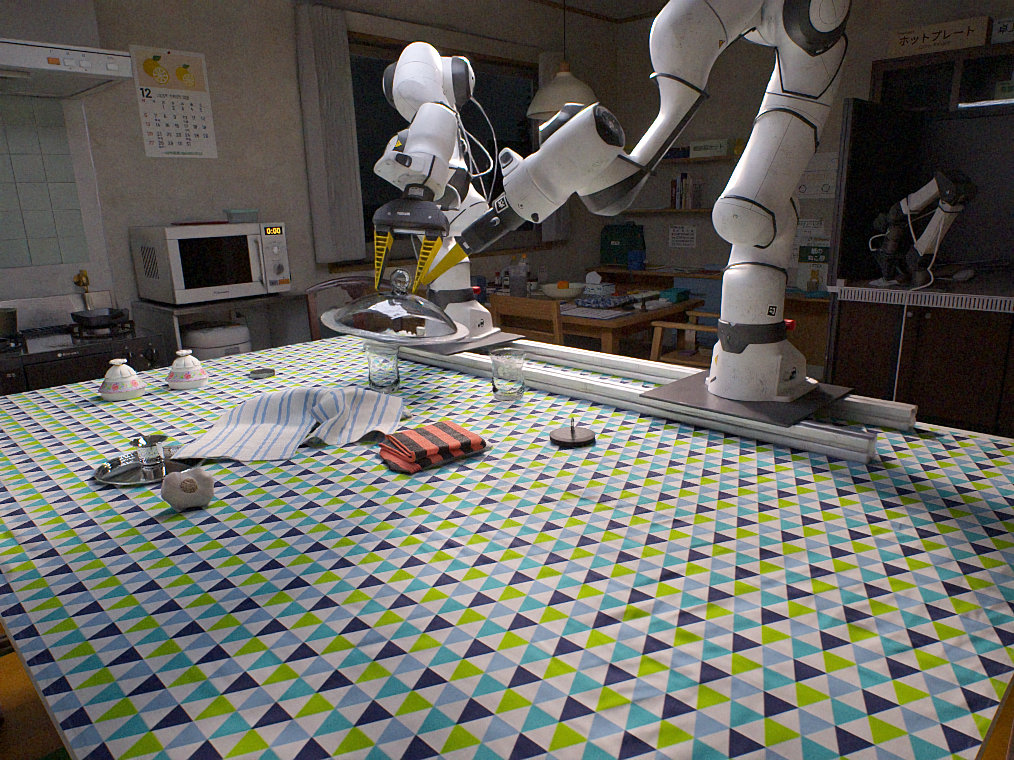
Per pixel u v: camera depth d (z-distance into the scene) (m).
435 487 1.053
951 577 0.773
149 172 2.855
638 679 0.624
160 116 2.848
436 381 1.668
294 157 3.301
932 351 3.582
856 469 1.077
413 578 0.801
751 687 0.610
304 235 3.404
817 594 0.747
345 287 2.939
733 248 1.319
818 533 0.880
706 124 4.587
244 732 0.574
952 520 0.905
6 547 0.901
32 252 2.602
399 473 1.111
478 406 1.458
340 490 1.051
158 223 2.912
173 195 2.937
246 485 1.080
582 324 3.085
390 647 0.678
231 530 0.932
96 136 2.698
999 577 0.770
